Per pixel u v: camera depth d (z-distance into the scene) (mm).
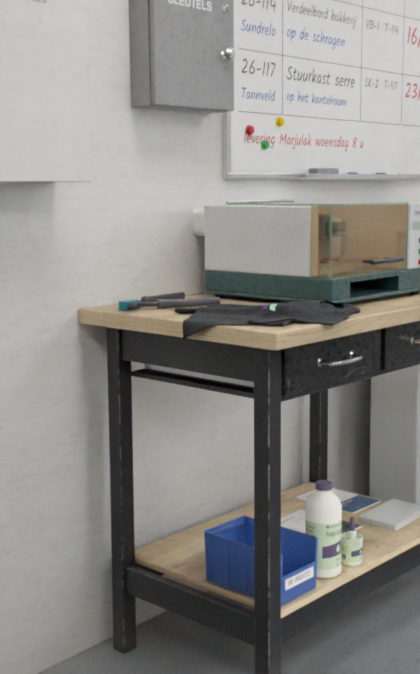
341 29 3036
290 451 3075
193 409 2708
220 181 2700
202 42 2464
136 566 2442
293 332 1980
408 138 3399
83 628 2476
